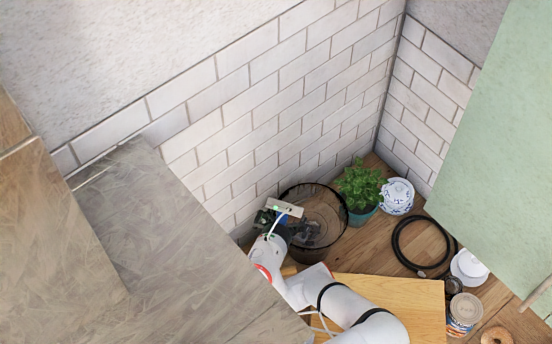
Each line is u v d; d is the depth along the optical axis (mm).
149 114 1080
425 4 1388
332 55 1367
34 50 822
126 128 1061
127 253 971
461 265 1684
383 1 1351
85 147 1022
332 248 1788
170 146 1189
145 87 1029
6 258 671
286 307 922
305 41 1253
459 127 985
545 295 1052
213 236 986
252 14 1085
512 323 1661
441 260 1753
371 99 1677
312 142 1619
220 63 1113
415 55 1513
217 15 1025
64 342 895
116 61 941
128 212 1010
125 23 899
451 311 1569
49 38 825
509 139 905
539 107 820
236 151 1376
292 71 1299
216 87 1156
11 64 812
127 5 878
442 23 1378
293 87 1349
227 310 920
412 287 1563
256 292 935
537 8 730
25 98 869
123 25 899
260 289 937
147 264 961
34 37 807
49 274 750
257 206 1660
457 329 1594
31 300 763
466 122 964
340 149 1774
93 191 1032
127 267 958
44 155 600
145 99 1045
